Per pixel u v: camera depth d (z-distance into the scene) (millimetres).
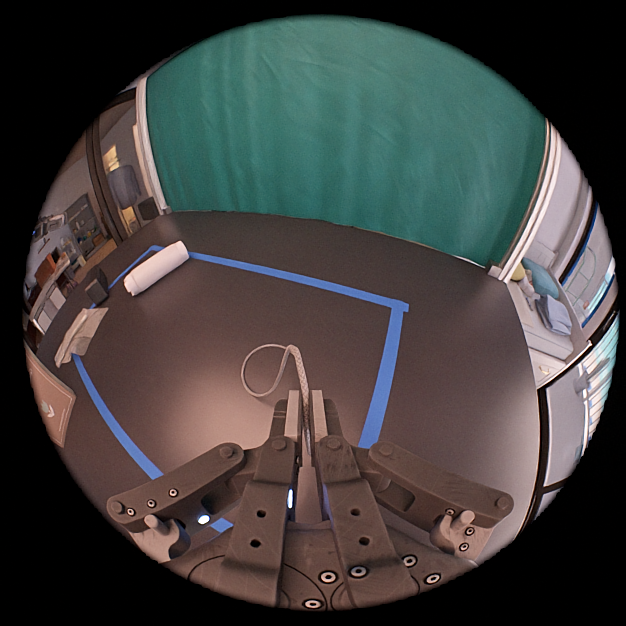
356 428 245
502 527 92
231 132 461
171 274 453
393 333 346
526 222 325
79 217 1982
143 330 334
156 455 190
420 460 54
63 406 152
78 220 1985
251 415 252
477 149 293
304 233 569
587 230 526
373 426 246
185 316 362
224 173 594
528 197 297
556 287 920
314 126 409
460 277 463
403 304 392
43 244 1066
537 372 930
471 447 209
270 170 547
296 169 519
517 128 183
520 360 297
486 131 245
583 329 623
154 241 594
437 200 447
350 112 350
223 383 280
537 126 127
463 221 448
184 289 414
